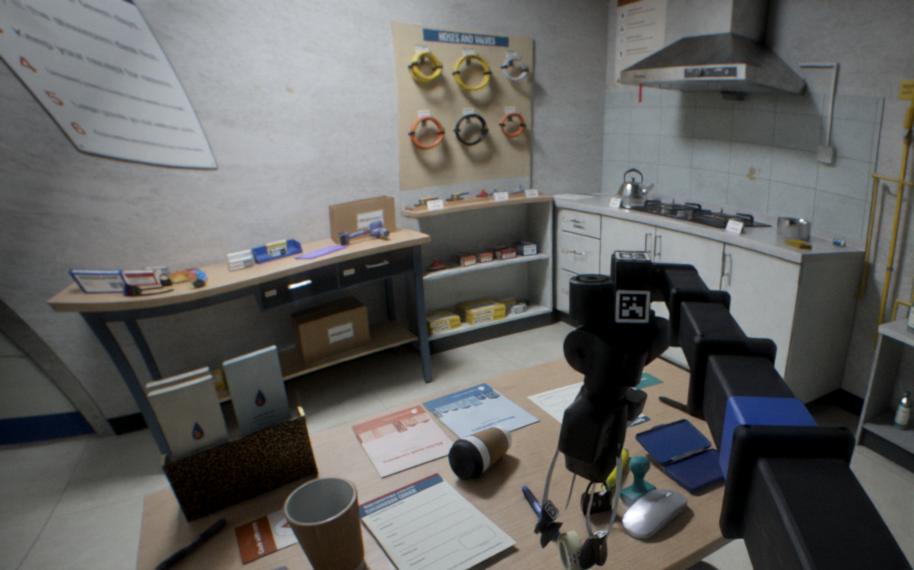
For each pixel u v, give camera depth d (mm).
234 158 2231
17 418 2191
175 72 2019
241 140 2217
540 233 3471
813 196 2551
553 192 3575
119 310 1742
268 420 828
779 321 2358
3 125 1895
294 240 2527
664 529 796
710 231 2455
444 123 2829
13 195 1949
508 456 940
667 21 2750
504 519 800
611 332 527
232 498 776
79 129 1955
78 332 2160
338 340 2716
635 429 1032
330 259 2230
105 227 2076
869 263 2462
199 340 2490
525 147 3249
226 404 2725
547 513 670
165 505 766
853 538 184
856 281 2512
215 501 756
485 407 1079
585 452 552
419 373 3049
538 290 3708
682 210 2888
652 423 1053
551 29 2905
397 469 889
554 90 3160
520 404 1099
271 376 801
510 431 1009
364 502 815
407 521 770
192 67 2041
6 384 2134
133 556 1652
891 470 2380
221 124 2150
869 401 2436
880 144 2147
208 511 753
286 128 2311
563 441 557
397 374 3037
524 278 3748
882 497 2199
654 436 962
